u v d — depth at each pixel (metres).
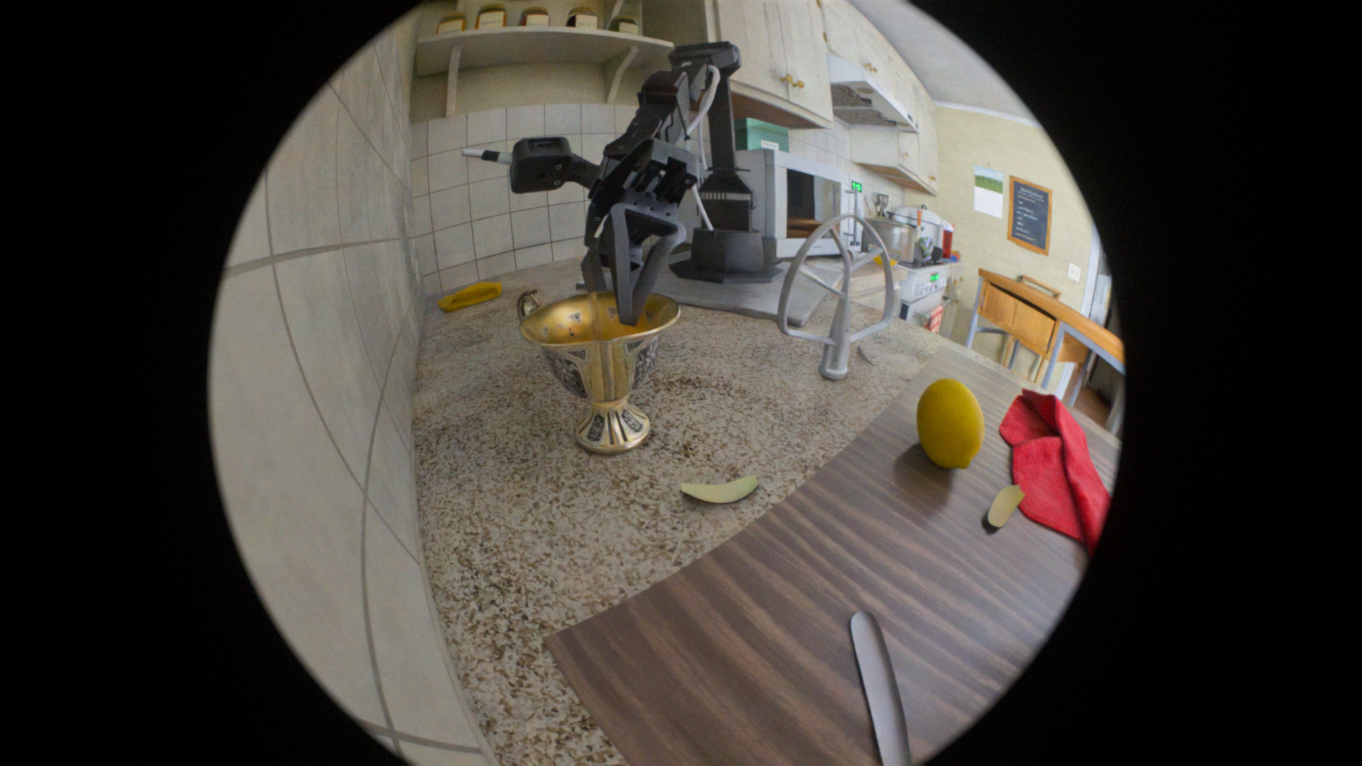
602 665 0.104
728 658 0.106
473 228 0.731
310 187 0.072
